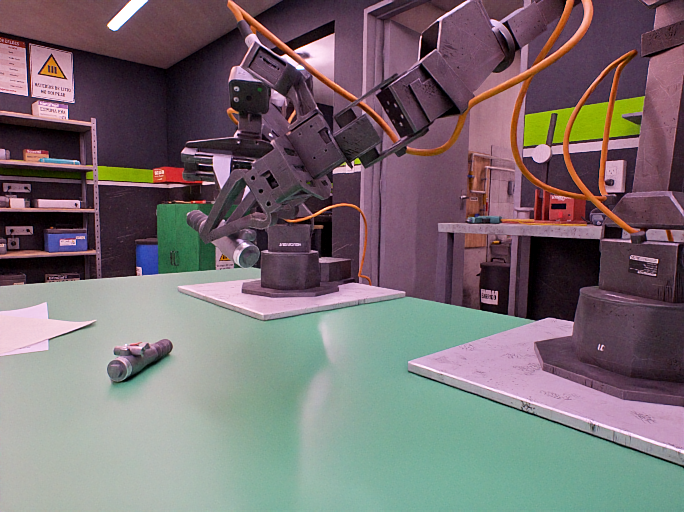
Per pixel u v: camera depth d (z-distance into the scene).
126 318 0.748
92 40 4.049
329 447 0.344
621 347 0.449
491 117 3.923
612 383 0.427
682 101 0.451
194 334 0.656
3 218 4.008
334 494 0.286
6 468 0.310
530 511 0.272
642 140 0.487
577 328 0.510
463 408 0.417
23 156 4.010
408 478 0.305
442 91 0.379
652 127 0.476
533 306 1.991
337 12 2.820
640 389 0.413
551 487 0.297
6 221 4.024
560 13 0.403
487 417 0.399
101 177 4.504
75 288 1.029
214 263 3.527
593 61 1.762
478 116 3.788
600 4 1.733
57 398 0.426
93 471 0.308
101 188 4.512
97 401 0.421
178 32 3.842
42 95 4.124
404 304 0.897
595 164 1.776
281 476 0.305
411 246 3.016
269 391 0.450
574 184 1.838
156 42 4.076
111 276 4.640
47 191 4.211
